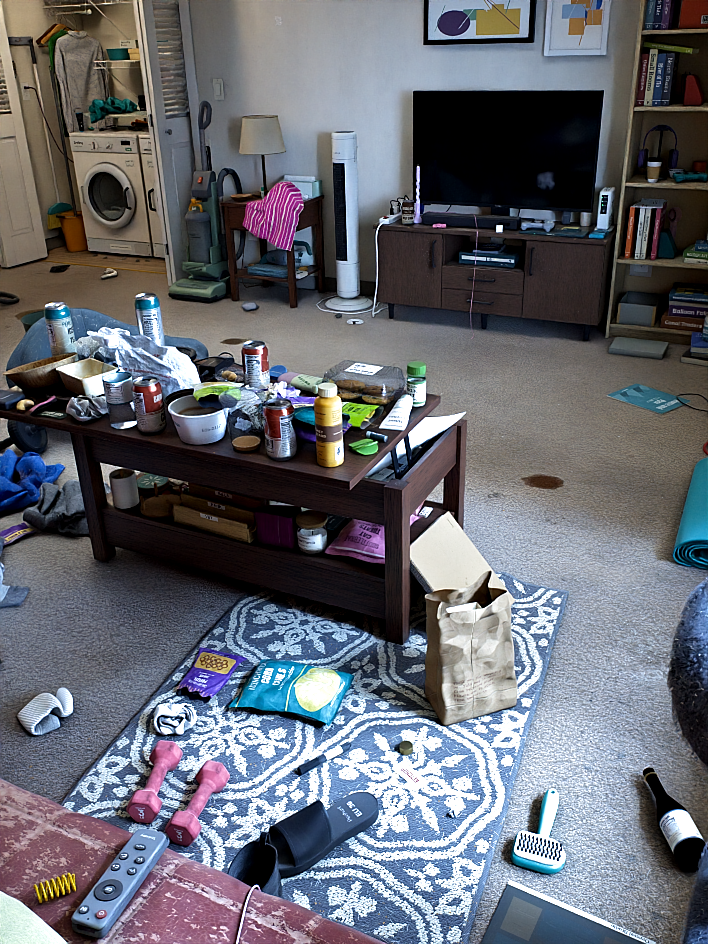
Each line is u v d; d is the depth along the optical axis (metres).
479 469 3.131
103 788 1.825
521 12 4.240
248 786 1.823
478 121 4.361
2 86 5.807
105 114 6.044
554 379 3.917
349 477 1.739
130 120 6.752
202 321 4.871
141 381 1.925
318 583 2.285
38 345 3.343
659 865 1.632
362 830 1.706
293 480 2.176
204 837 1.709
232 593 2.471
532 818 1.738
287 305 5.116
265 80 5.000
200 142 5.075
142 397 1.904
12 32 6.034
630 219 4.177
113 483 2.510
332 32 4.714
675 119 4.136
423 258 4.527
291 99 4.978
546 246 4.218
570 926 1.523
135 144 5.943
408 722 1.979
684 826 1.638
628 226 4.195
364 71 4.725
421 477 2.166
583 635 2.258
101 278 5.791
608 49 4.161
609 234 4.196
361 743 1.925
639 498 2.906
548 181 4.329
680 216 4.236
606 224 4.212
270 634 2.286
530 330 4.567
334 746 1.919
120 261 6.262
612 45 4.146
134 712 2.043
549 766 1.859
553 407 3.627
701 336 4.133
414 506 2.157
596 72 4.225
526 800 1.779
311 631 2.293
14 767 1.897
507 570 2.539
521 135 4.297
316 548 2.275
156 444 1.918
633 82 3.892
